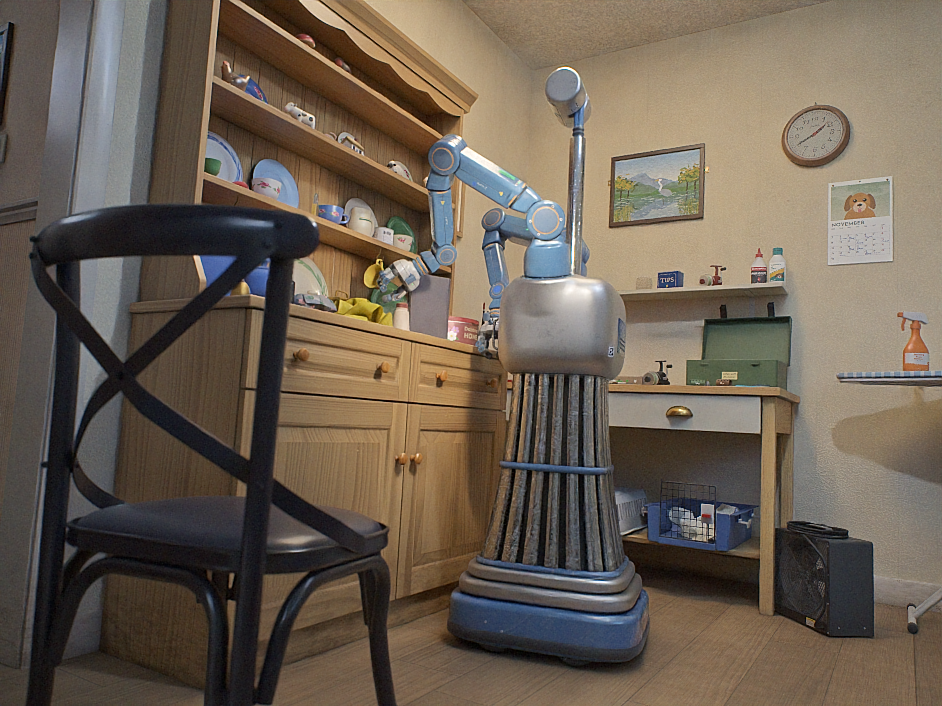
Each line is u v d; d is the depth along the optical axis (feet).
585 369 6.480
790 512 9.570
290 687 5.252
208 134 6.625
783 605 8.154
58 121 5.870
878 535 9.212
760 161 10.503
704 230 10.820
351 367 6.267
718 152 10.841
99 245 3.026
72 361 3.407
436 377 7.388
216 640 2.920
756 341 10.085
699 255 10.818
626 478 11.025
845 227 9.797
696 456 10.513
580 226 7.121
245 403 5.251
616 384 9.298
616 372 6.946
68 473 3.380
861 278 9.642
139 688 5.082
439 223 6.963
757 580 9.854
